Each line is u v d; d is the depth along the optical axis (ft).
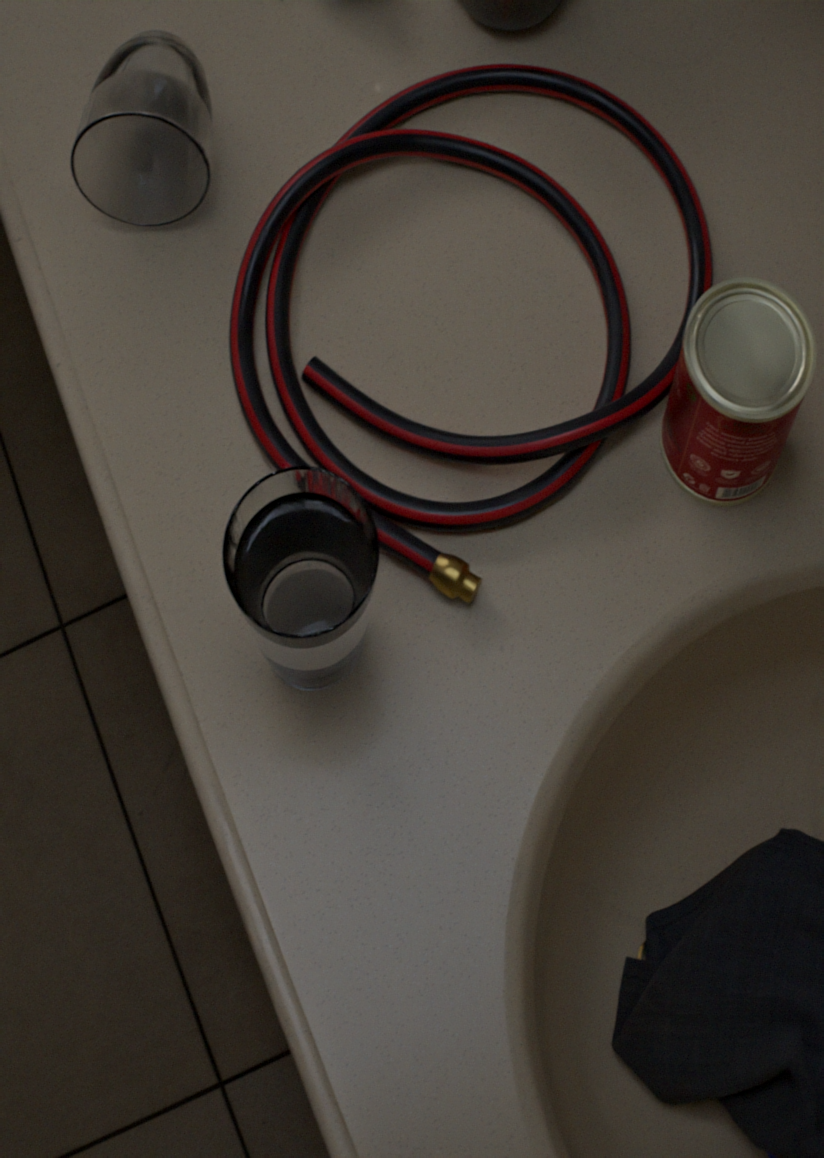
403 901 3.340
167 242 3.721
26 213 3.744
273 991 3.289
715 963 3.655
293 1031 3.264
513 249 3.712
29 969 6.173
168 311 3.677
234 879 3.346
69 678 6.467
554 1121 3.268
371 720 3.437
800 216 3.734
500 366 3.639
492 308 3.675
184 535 3.542
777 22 3.871
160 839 6.303
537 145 3.781
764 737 3.915
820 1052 3.617
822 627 3.711
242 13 3.879
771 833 3.895
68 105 3.818
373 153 3.693
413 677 3.460
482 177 3.760
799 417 3.606
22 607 6.542
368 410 3.560
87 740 6.403
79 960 6.183
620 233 3.722
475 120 3.799
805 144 3.783
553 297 3.681
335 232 3.725
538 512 3.552
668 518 3.547
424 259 3.707
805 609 3.631
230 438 3.598
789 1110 3.583
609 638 3.479
